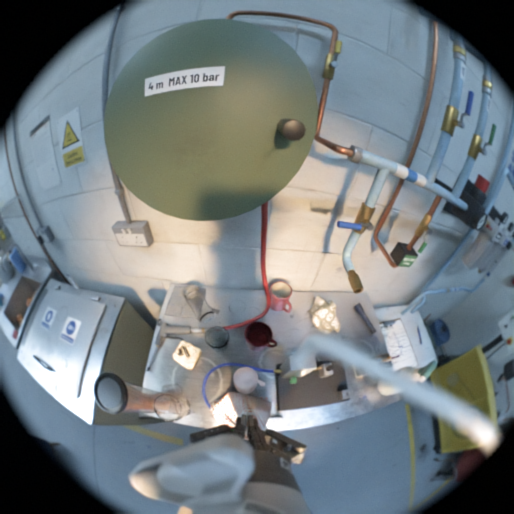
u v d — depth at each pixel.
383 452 0.692
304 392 0.459
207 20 0.072
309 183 0.451
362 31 0.128
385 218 0.495
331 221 0.540
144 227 0.487
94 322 0.491
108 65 0.124
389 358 0.469
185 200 0.282
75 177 0.335
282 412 0.429
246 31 0.096
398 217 0.521
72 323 0.445
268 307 0.650
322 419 0.412
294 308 0.718
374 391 0.475
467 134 0.243
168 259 0.636
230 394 0.411
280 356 0.570
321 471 0.653
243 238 0.580
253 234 0.570
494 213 0.424
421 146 0.333
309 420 0.411
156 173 0.239
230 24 0.084
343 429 0.923
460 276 0.840
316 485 0.552
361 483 0.493
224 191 0.276
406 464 0.510
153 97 0.150
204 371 0.496
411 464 0.487
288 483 0.053
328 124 0.335
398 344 0.729
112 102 0.132
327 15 0.110
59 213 0.408
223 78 0.149
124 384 0.217
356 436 0.862
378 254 0.650
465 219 0.287
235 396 0.366
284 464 0.077
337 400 0.438
